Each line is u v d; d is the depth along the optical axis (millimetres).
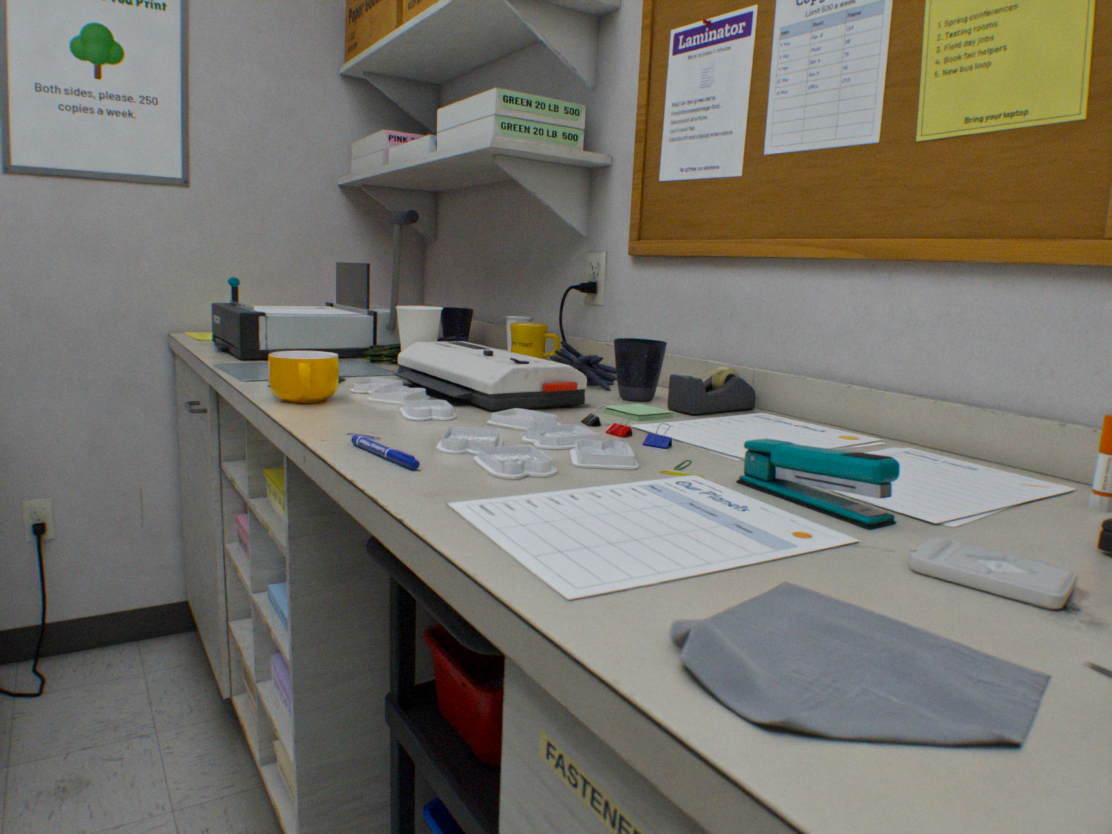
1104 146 813
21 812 1424
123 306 1977
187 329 2076
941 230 984
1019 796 302
